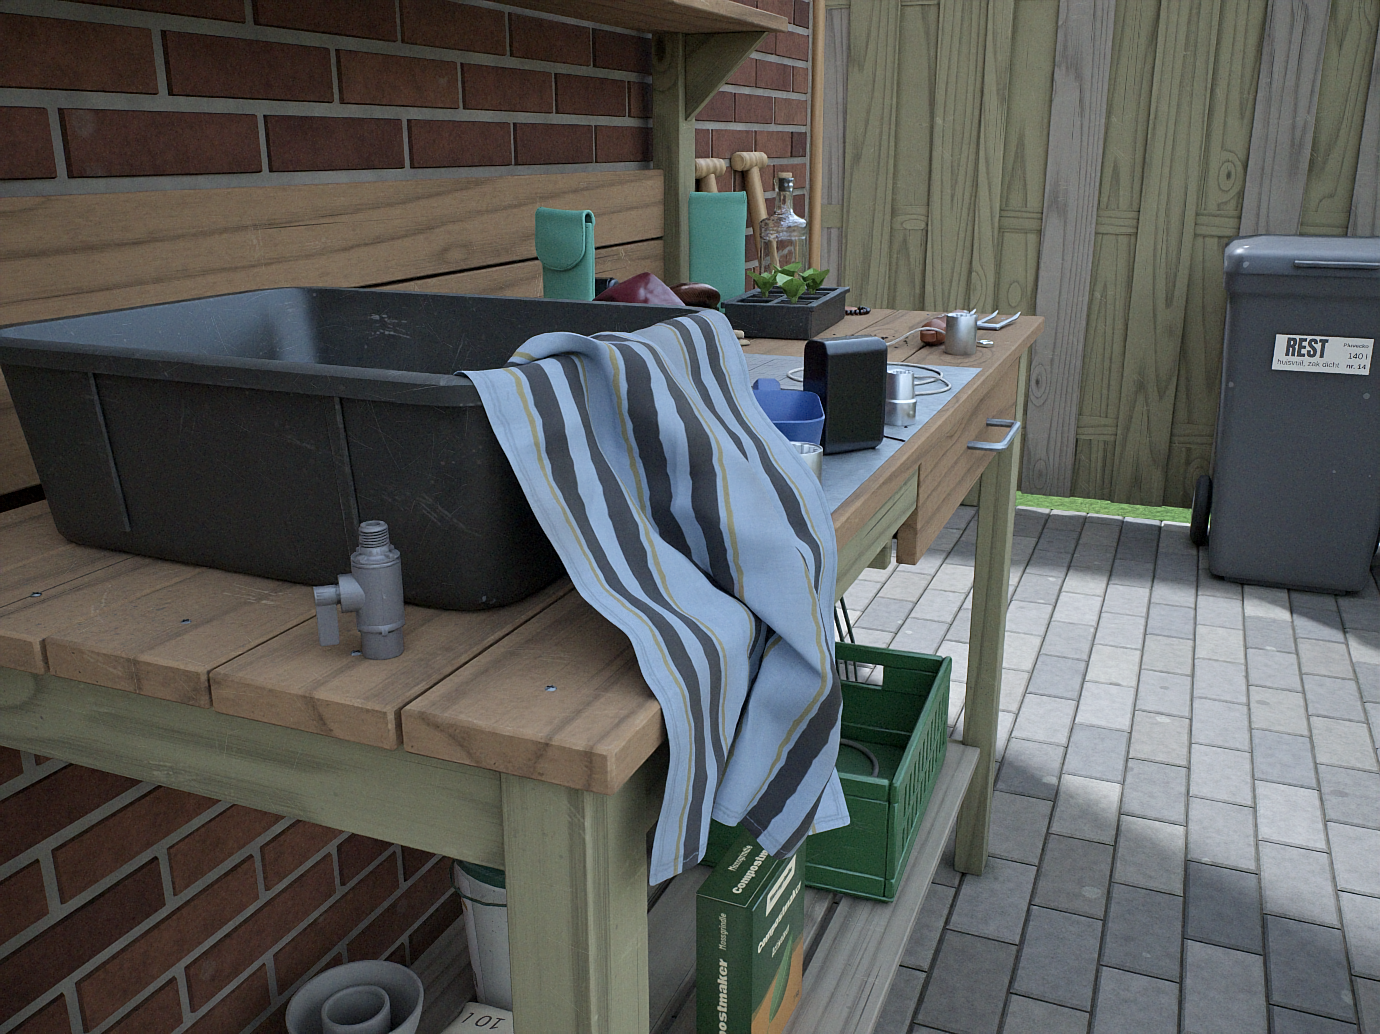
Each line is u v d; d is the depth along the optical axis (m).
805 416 0.924
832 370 0.929
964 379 1.266
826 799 0.773
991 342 1.469
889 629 2.923
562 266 1.250
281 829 1.233
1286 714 2.482
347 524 0.634
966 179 3.669
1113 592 3.162
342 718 0.541
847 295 3.905
